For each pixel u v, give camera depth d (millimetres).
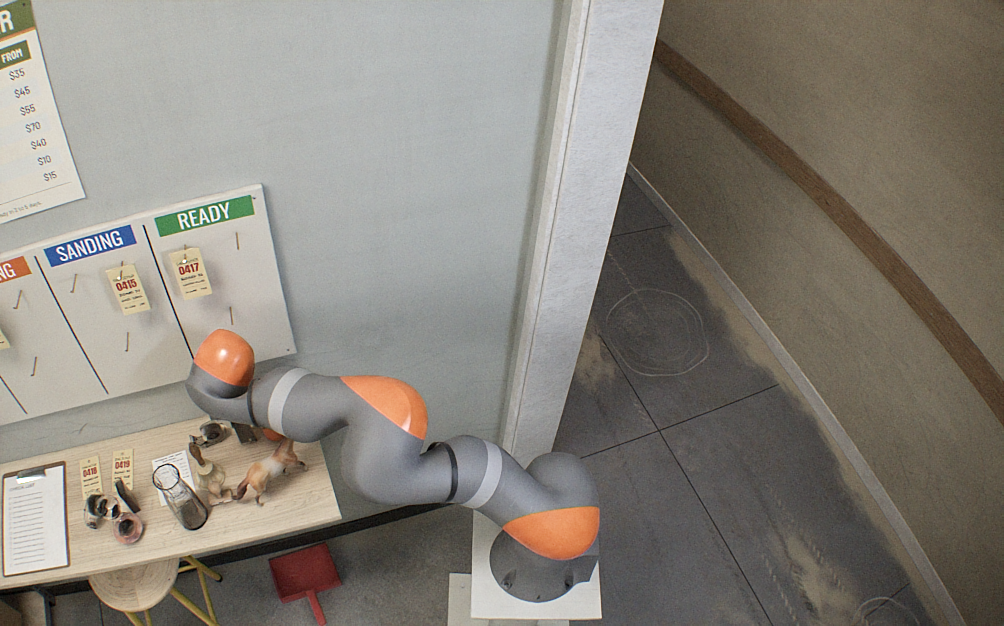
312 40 1024
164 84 963
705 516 2537
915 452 2343
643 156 3915
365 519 2348
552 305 1641
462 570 2328
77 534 1323
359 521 2340
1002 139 1653
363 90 1139
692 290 3436
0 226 982
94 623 1961
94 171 1012
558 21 1176
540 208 1494
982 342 1931
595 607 1541
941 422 2183
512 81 1246
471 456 1193
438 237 1484
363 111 1172
